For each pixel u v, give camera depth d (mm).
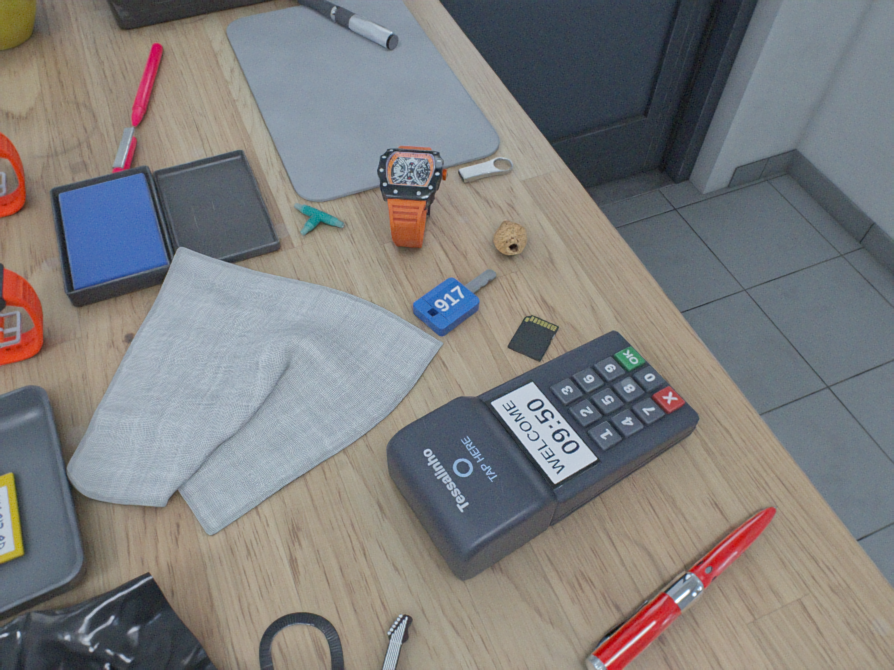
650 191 1950
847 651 367
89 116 608
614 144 1850
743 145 1852
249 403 435
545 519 378
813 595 383
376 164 573
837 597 383
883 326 1696
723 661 364
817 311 1720
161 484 404
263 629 370
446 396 452
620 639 355
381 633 369
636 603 380
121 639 325
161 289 491
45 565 384
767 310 1720
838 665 363
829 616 377
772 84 1708
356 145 586
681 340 480
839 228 1883
